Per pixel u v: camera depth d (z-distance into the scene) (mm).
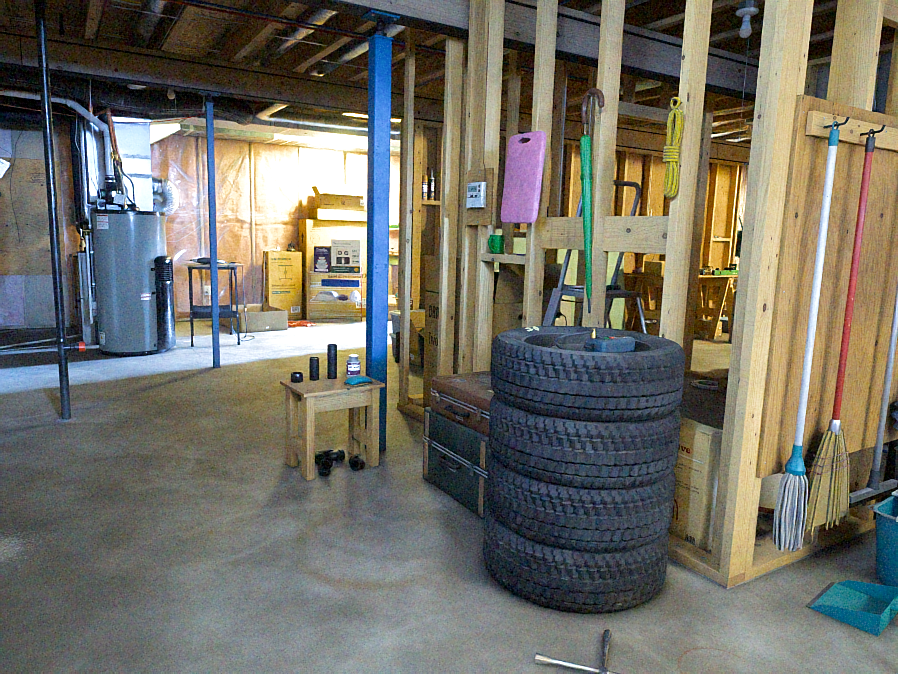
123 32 5077
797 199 1999
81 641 1781
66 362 3724
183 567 2182
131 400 4232
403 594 2059
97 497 2719
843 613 1976
